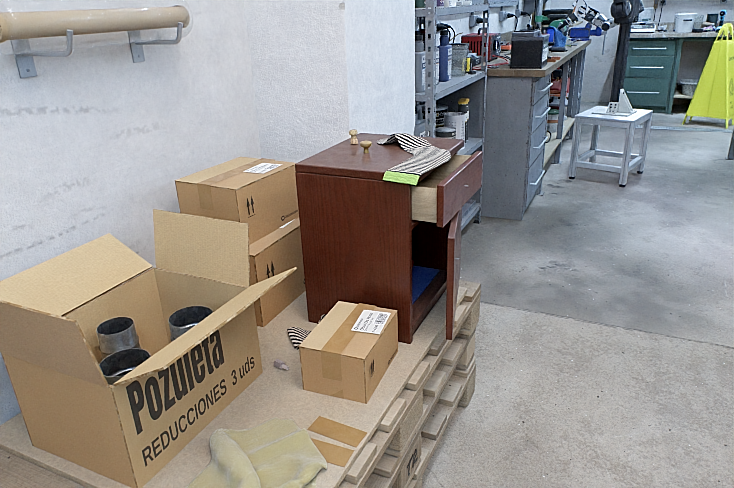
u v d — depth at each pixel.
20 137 1.264
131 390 1.020
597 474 1.644
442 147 1.538
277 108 1.973
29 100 1.271
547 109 3.532
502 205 3.531
